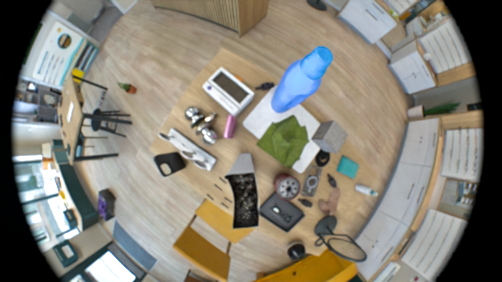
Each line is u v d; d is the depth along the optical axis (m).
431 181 0.515
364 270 0.665
